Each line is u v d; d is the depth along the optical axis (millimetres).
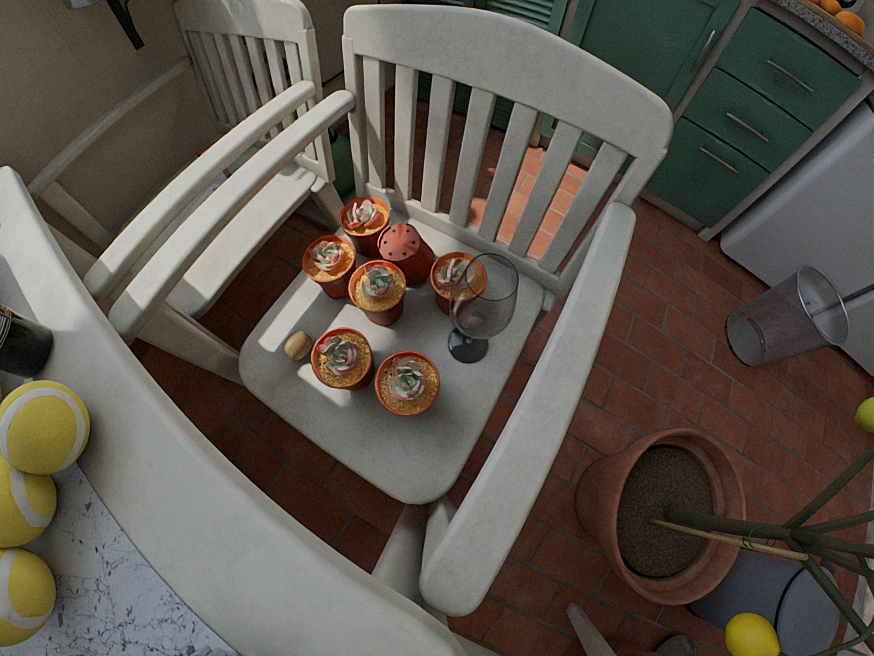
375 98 453
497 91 355
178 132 702
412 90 414
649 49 754
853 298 824
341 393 496
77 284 232
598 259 338
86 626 117
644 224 1197
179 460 172
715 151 866
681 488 587
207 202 362
